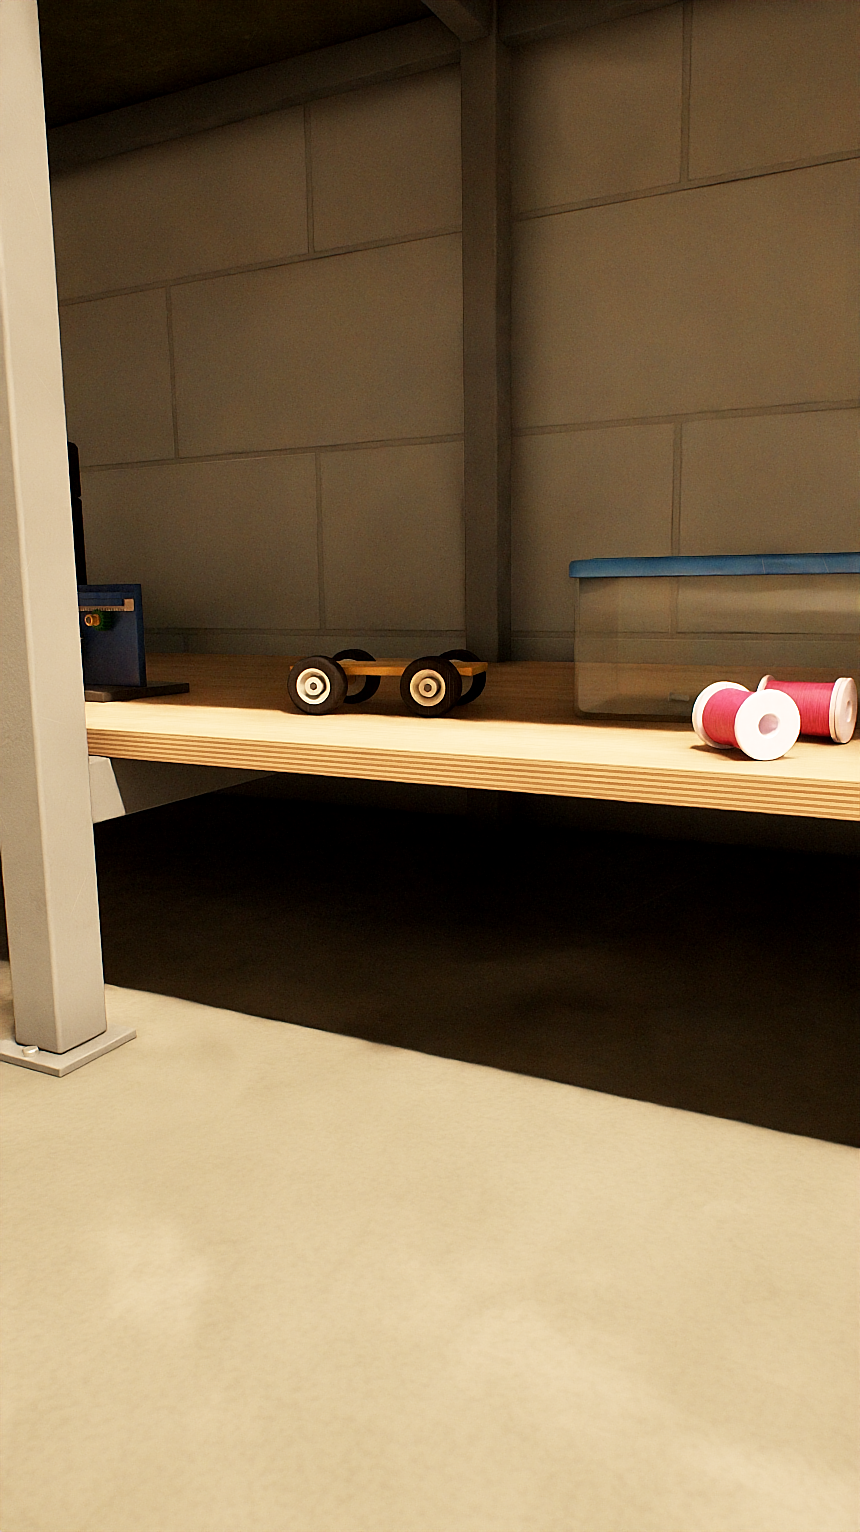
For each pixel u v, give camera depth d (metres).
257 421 1.350
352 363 1.274
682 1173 0.517
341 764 0.586
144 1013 0.721
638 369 1.116
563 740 0.590
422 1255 0.457
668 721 0.663
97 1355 0.401
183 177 1.347
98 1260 0.457
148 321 1.407
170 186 1.359
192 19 1.102
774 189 1.029
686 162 1.063
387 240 1.229
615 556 1.158
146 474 1.448
